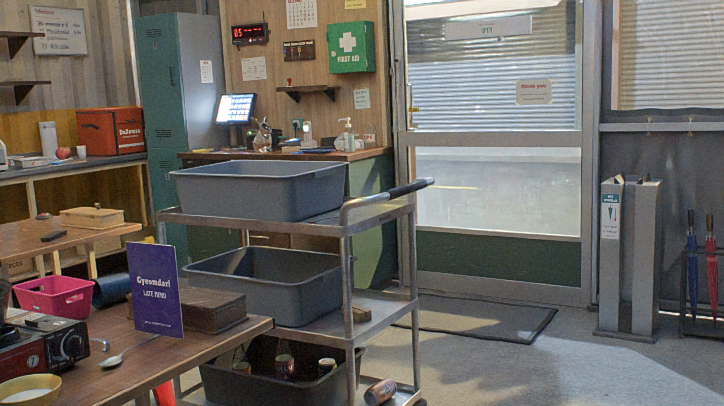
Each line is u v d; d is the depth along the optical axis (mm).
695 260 3314
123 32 5251
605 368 3046
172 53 4520
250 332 1587
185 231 4747
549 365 3105
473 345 3380
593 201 3742
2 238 2773
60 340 1369
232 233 4404
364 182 4047
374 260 4197
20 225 3044
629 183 3345
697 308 3282
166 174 4743
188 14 4555
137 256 1537
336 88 4373
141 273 1540
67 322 1406
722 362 3051
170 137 4663
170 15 4470
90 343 1542
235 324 1610
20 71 4570
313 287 2174
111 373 1369
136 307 1568
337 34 4222
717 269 3246
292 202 2086
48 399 1180
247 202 2150
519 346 3340
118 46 5237
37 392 1237
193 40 4605
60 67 4811
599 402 2733
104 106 5137
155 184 4818
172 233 4817
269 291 2159
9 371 1278
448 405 2767
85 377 1356
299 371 2597
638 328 3363
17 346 1293
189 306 1581
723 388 2803
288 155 4041
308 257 2495
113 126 4676
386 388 2327
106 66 5170
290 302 2126
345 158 3842
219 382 2351
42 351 1337
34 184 4701
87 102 5052
